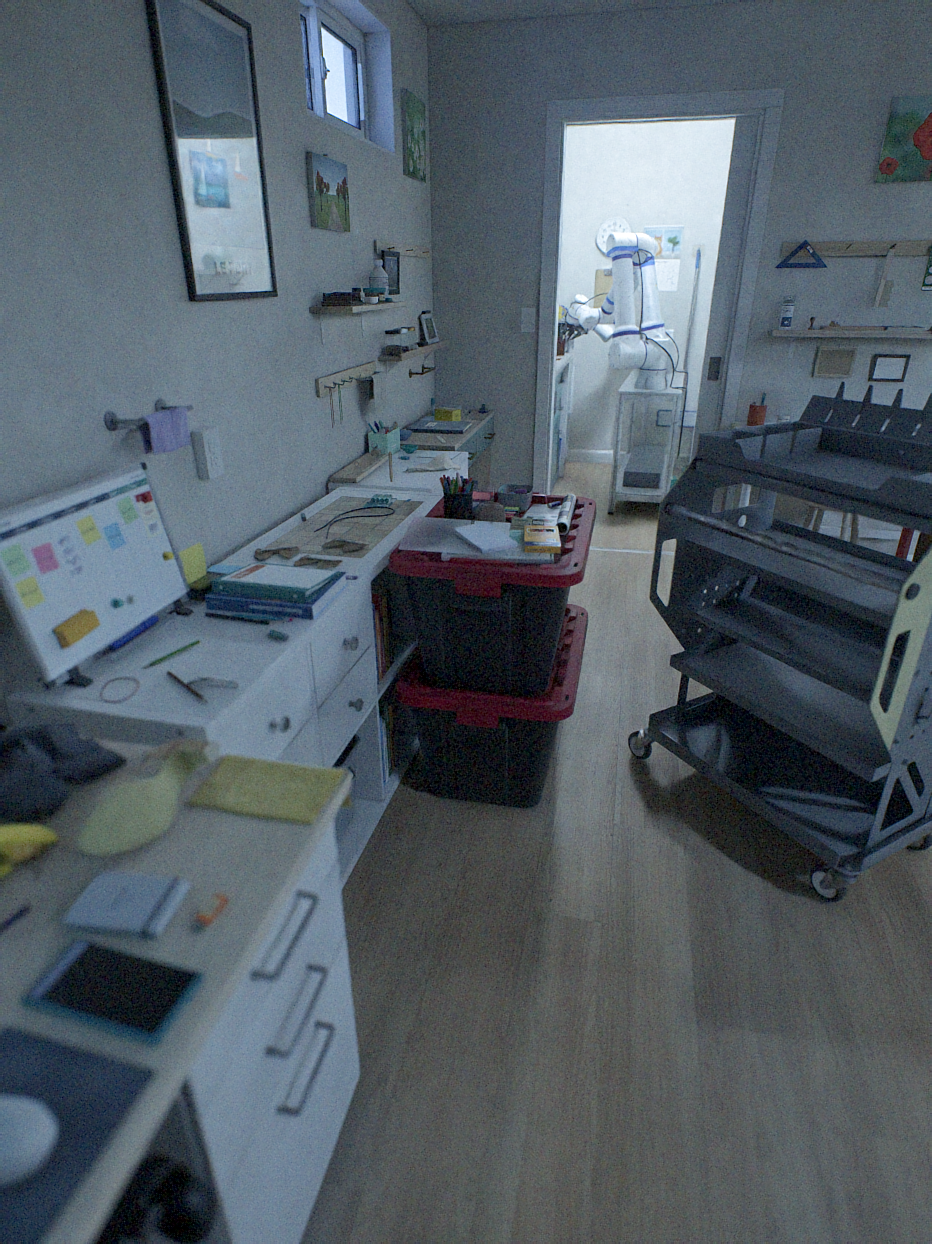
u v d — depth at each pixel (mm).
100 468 1477
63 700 1241
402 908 1783
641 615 3321
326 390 2496
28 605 1206
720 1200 1216
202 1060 766
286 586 1554
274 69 1996
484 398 3868
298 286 2253
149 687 1280
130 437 1557
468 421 3452
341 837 1965
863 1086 1386
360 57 2832
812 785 2009
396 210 3060
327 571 1677
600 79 3176
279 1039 963
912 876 1870
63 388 1362
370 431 2997
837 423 1932
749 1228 1180
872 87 2991
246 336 1981
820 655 1876
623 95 3182
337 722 1699
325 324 2472
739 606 2157
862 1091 1378
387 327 3084
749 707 1917
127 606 1421
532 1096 1372
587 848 1968
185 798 1013
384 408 2927
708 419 3710
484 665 1917
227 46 1752
